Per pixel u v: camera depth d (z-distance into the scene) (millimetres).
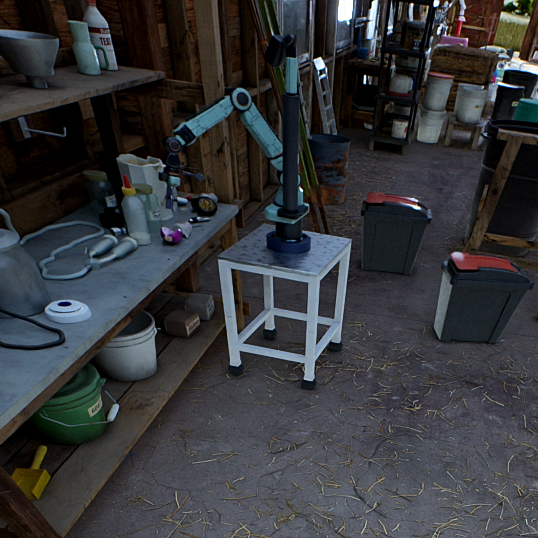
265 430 2190
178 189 2529
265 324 2650
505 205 3612
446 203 4808
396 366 2668
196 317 2306
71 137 1933
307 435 2196
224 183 2101
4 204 1624
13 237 1264
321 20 4803
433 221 4396
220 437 2128
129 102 2213
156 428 2126
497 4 16632
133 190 1637
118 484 1884
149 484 1900
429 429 2316
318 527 1839
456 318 2761
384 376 2588
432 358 2764
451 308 2698
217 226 2003
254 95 3560
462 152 6423
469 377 2666
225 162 2032
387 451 2176
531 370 2784
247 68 3435
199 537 1752
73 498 1580
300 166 3387
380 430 2273
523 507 2021
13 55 1356
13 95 1354
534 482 2134
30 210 1714
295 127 1614
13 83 1458
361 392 2467
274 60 1469
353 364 2638
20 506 1269
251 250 2002
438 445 2241
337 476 2036
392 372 2623
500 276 2556
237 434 2153
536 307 3370
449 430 2326
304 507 1898
